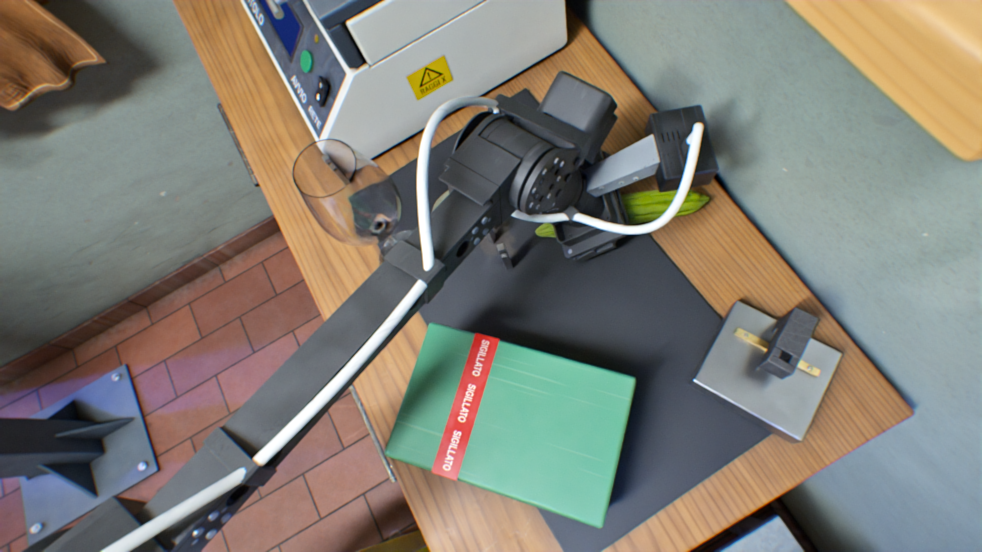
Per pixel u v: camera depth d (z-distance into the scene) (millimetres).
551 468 524
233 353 1678
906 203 453
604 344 637
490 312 670
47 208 1321
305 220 756
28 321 1595
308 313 1682
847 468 845
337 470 1521
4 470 1436
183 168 1415
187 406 1647
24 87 1004
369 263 721
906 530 789
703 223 669
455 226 425
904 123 414
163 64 1170
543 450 530
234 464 343
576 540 579
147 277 1681
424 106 724
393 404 658
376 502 1479
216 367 1672
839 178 508
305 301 1696
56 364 1758
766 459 579
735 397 571
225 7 904
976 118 118
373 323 391
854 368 594
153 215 1493
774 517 929
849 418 580
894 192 458
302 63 691
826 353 577
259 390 372
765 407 565
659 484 583
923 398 578
